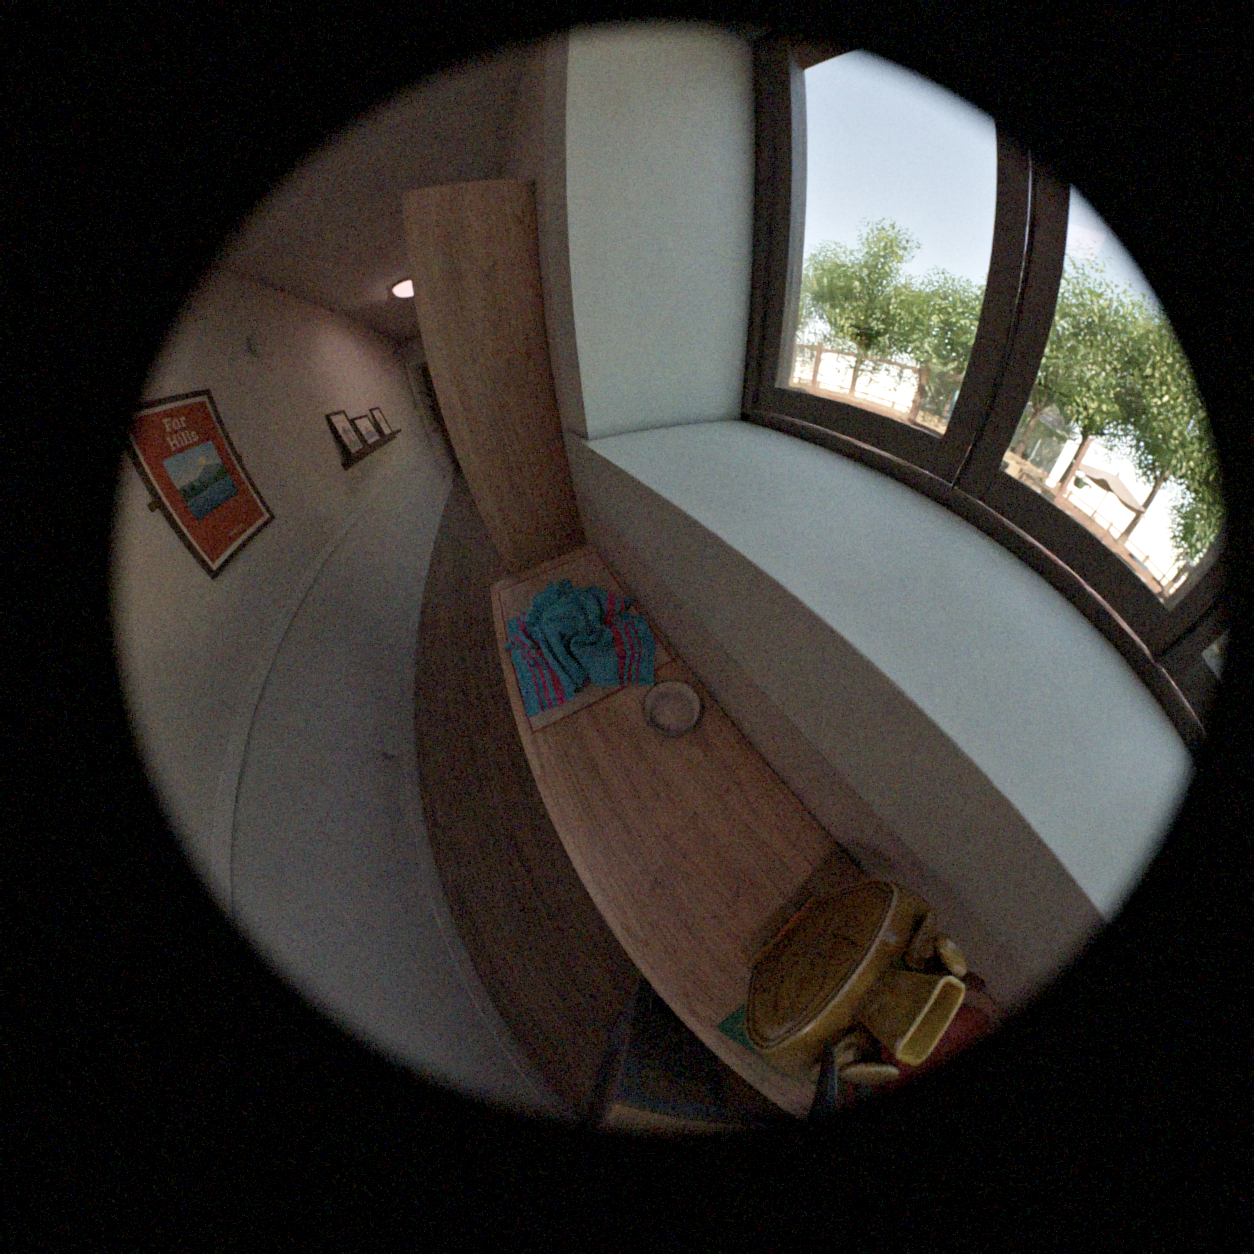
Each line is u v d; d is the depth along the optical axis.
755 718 0.328
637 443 0.428
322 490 0.726
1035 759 0.056
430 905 0.350
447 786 0.813
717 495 0.275
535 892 0.560
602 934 0.466
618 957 0.397
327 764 0.375
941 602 0.159
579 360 0.355
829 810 0.238
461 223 0.173
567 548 0.877
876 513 0.264
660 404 0.490
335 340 0.629
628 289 0.305
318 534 0.682
